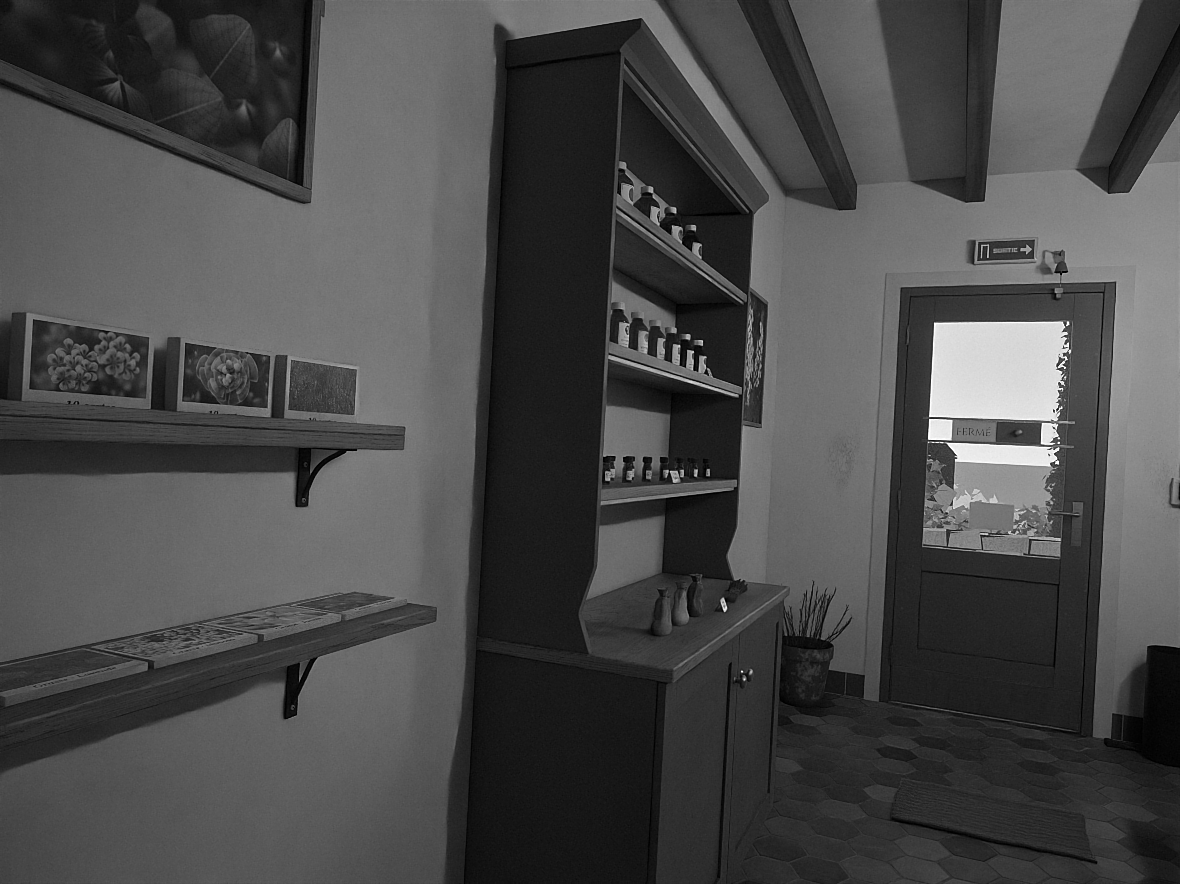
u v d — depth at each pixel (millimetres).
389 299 1496
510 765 1782
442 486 1678
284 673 1305
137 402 987
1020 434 4052
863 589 4365
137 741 1074
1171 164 3861
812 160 4091
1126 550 3899
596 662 1703
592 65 1740
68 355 908
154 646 974
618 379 2419
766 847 2655
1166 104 2971
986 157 3575
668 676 1641
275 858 1307
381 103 1450
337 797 1433
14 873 939
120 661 906
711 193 2623
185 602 1131
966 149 3499
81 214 973
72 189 962
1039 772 3436
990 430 4140
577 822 1717
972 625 4161
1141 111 3233
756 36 2642
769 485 4549
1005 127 3568
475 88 1717
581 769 1715
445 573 1703
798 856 2607
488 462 1820
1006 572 4095
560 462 1750
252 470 1226
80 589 994
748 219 2801
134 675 889
